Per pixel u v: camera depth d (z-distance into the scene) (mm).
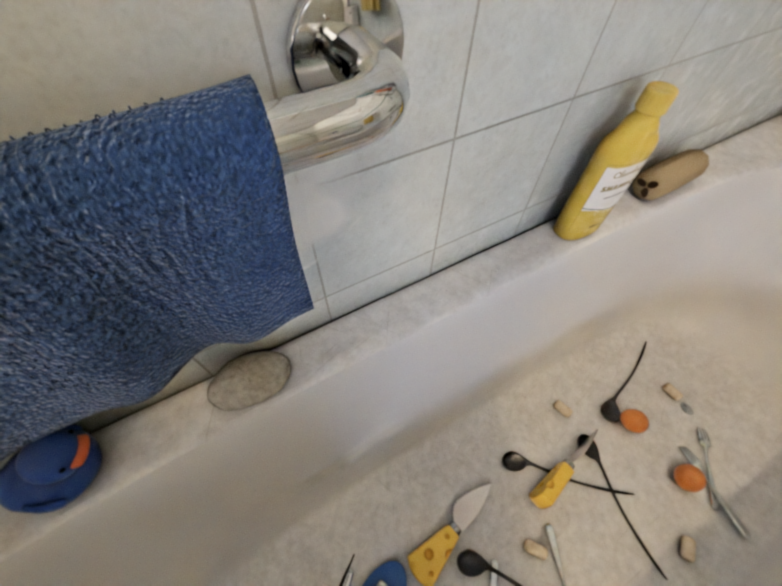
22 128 170
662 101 361
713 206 655
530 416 790
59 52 158
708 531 669
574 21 289
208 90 139
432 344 487
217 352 377
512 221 492
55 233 128
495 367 732
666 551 653
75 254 138
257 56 197
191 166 135
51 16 149
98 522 354
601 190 439
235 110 137
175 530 471
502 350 683
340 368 410
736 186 630
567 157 440
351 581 625
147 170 130
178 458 359
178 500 418
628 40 338
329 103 156
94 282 152
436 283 475
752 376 812
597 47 324
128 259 153
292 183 269
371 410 554
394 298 461
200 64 186
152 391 210
